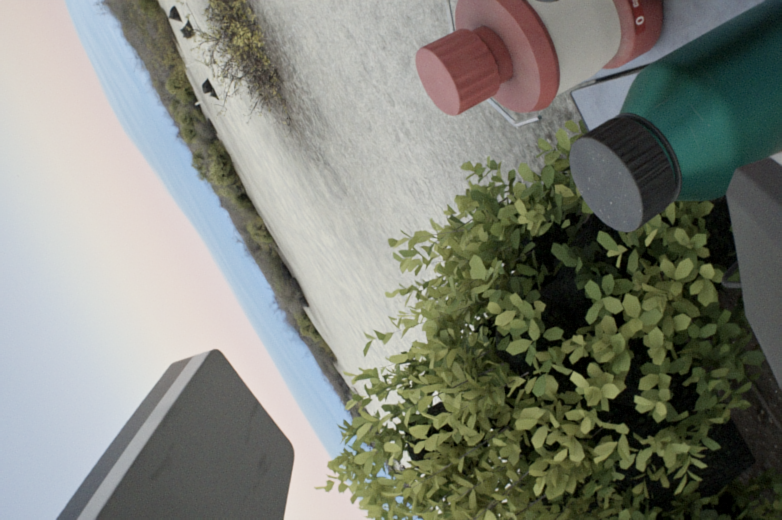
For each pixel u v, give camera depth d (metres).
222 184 21.665
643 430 1.415
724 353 1.188
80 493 0.052
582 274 1.320
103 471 0.055
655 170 0.244
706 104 0.242
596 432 1.342
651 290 1.189
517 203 1.361
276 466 0.077
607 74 0.542
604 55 0.425
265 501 0.072
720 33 0.266
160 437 0.059
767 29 0.259
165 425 0.061
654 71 0.262
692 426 1.452
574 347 1.315
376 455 1.972
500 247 1.419
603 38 0.412
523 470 1.499
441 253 1.684
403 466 42.813
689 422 1.229
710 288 1.144
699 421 1.298
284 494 0.077
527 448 1.544
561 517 1.464
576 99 0.610
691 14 0.402
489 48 0.411
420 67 0.434
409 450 1.799
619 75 0.539
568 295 1.458
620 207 0.261
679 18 0.416
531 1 0.392
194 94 19.499
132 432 0.061
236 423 0.073
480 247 1.483
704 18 0.393
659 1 0.416
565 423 1.335
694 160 0.248
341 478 1.864
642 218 0.251
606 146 0.246
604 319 1.247
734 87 0.242
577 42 0.403
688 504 1.545
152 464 0.057
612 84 0.542
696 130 0.244
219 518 0.063
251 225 24.057
